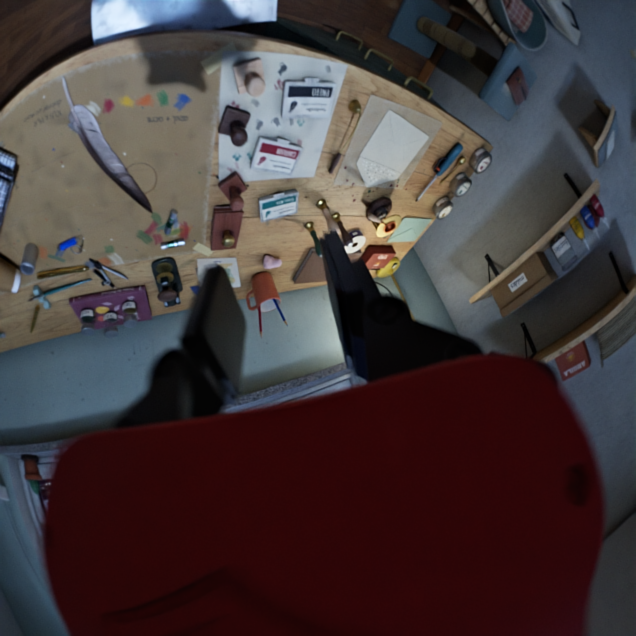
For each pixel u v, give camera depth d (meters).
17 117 0.116
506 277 0.777
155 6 0.216
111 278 0.503
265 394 0.712
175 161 0.365
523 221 0.796
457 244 1.110
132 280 0.543
